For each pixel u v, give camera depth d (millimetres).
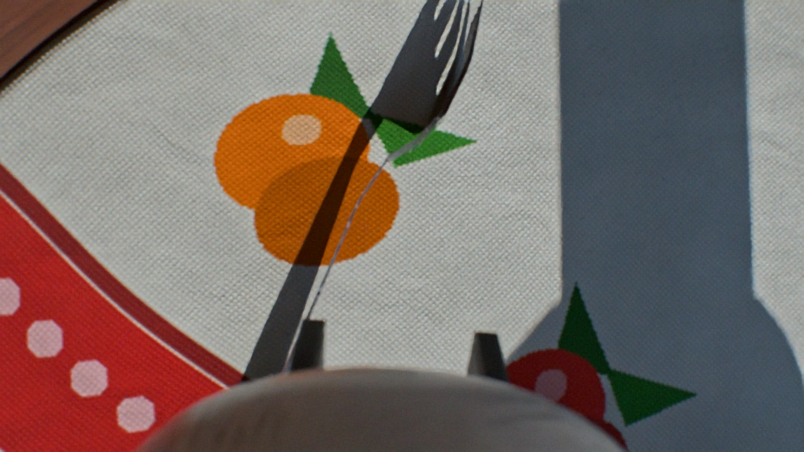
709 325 219
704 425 217
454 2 212
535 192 213
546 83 215
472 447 57
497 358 94
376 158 205
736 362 220
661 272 218
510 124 213
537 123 214
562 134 215
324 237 202
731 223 222
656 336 216
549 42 216
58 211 191
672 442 215
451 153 209
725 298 221
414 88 208
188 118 198
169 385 193
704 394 218
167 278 194
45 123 191
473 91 211
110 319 191
